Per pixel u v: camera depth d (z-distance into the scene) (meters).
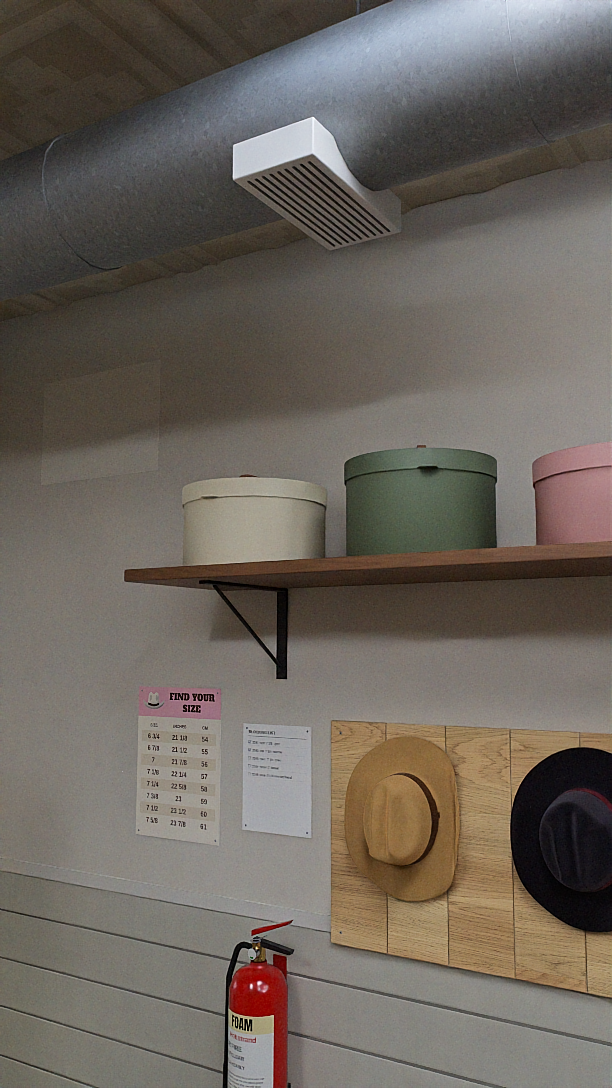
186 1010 2.476
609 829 1.832
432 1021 2.113
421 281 2.322
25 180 1.733
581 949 1.938
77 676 2.816
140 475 2.761
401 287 2.351
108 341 2.889
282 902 2.356
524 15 1.230
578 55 1.223
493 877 2.052
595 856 1.831
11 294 1.965
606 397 2.047
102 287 2.857
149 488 2.737
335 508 2.390
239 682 2.495
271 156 1.401
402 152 1.406
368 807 2.114
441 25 1.291
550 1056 1.968
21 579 2.991
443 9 1.294
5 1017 2.828
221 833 2.477
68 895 2.741
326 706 2.345
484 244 2.241
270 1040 2.178
